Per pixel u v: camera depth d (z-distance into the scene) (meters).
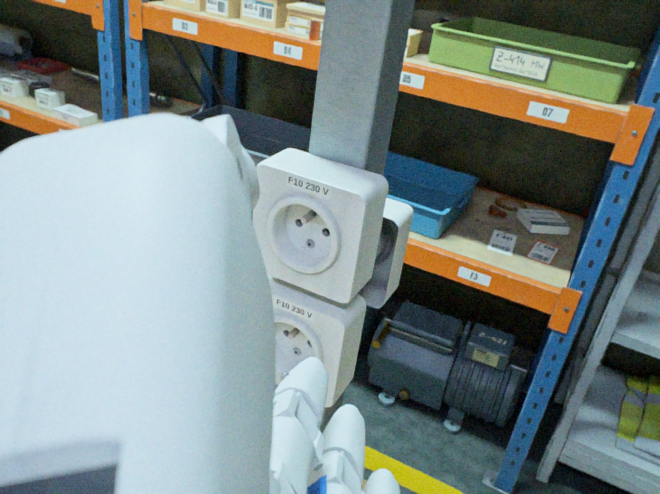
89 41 2.323
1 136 2.800
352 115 0.346
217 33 1.446
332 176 0.342
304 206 0.361
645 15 1.470
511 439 1.514
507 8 1.604
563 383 1.891
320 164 0.356
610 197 1.180
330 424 0.170
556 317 1.327
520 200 1.750
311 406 0.148
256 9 1.441
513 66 1.220
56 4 1.645
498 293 1.374
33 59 2.329
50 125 1.848
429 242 1.440
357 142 0.352
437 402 1.768
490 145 1.768
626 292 1.332
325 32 0.334
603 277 1.727
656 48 1.440
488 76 1.254
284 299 0.381
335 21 0.329
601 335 1.397
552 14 1.561
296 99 2.005
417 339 1.745
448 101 1.254
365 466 1.609
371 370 1.823
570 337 1.333
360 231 0.335
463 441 1.734
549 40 1.441
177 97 2.233
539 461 1.703
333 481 0.135
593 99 1.177
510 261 1.406
